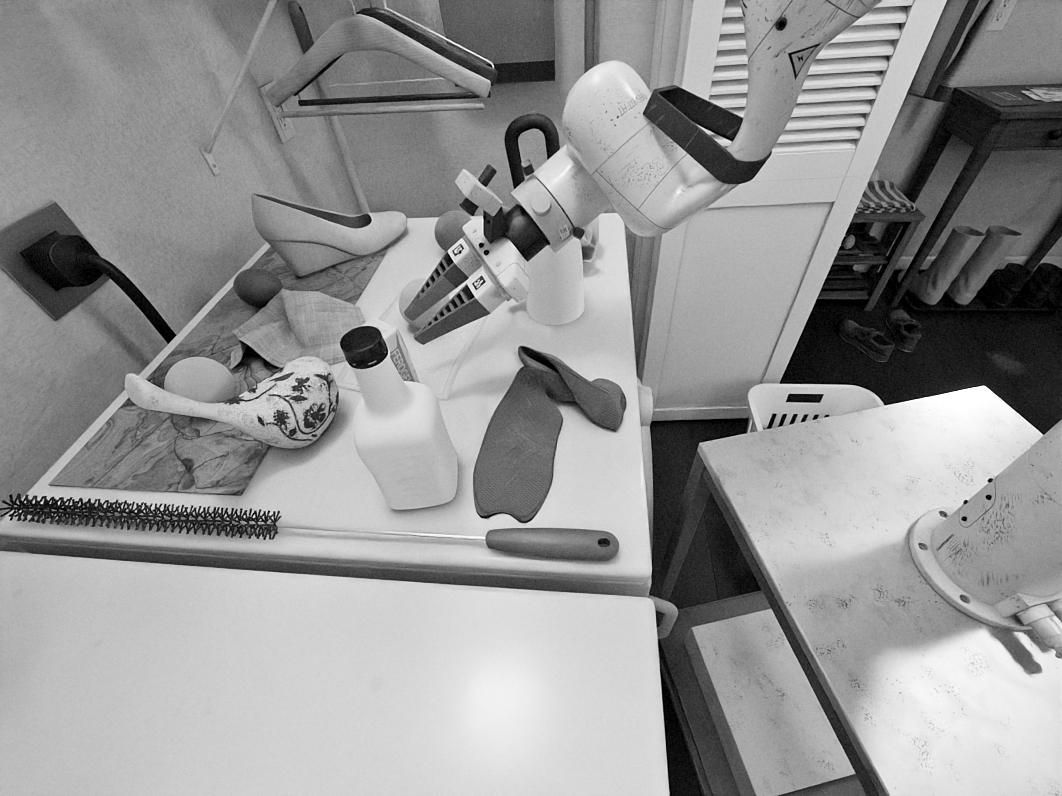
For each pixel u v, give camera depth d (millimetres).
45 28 602
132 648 382
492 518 443
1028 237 2136
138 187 738
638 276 1449
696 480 630
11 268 571
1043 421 1638
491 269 455
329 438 526
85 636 391
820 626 441
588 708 333
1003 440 569
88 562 439
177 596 410
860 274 2196
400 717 337
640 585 414
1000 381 1780
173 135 798
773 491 543
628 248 1451
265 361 624
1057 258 2184
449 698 343
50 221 612
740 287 1316
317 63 816
